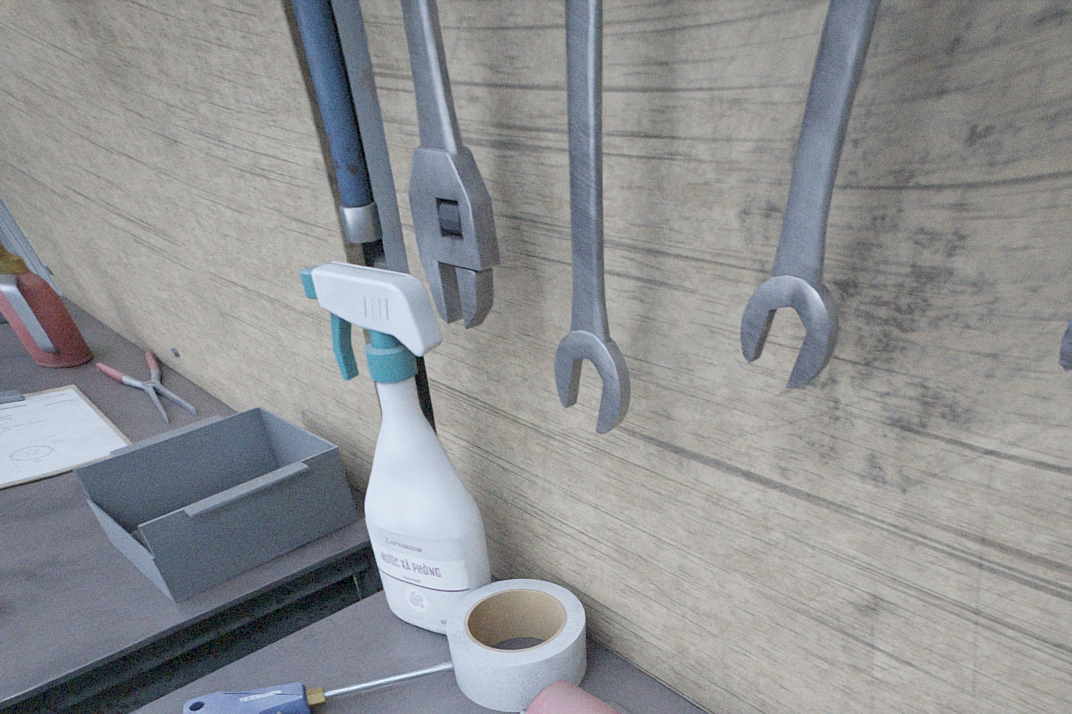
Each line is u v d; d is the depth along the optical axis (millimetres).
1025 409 279
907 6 263
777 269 279
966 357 285
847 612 386
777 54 291
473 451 591
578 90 304
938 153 267
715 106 314
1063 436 275
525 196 415
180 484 777
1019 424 283
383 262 606
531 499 561
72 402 1048
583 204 328
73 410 1026
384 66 457
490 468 584
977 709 356
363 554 788
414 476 519
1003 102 253
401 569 577
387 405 496
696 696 523
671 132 333
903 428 316
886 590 361
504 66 388
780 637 431
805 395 343
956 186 266
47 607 678
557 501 536
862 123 279
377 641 611
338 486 730
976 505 309
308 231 613
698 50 312
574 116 311
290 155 578
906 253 284
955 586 333
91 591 694
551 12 356
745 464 389
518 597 574
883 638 377
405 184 492
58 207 1143
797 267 272
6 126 1109
